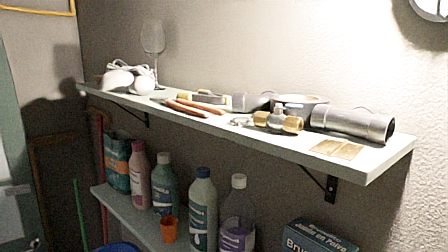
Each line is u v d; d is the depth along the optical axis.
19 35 1.435
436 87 0.471
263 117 0.515
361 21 0.534
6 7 1.365
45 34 1.503
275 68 0.694
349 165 0.378
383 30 0.510
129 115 1.333
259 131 0.521
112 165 1.196
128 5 1.145
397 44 0.499
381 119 0.439
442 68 0.462
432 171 0.498
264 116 0.516
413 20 0.476
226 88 0.831
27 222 1.384
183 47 0.940
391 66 0.512
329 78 0.601
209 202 0.788
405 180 0.532
